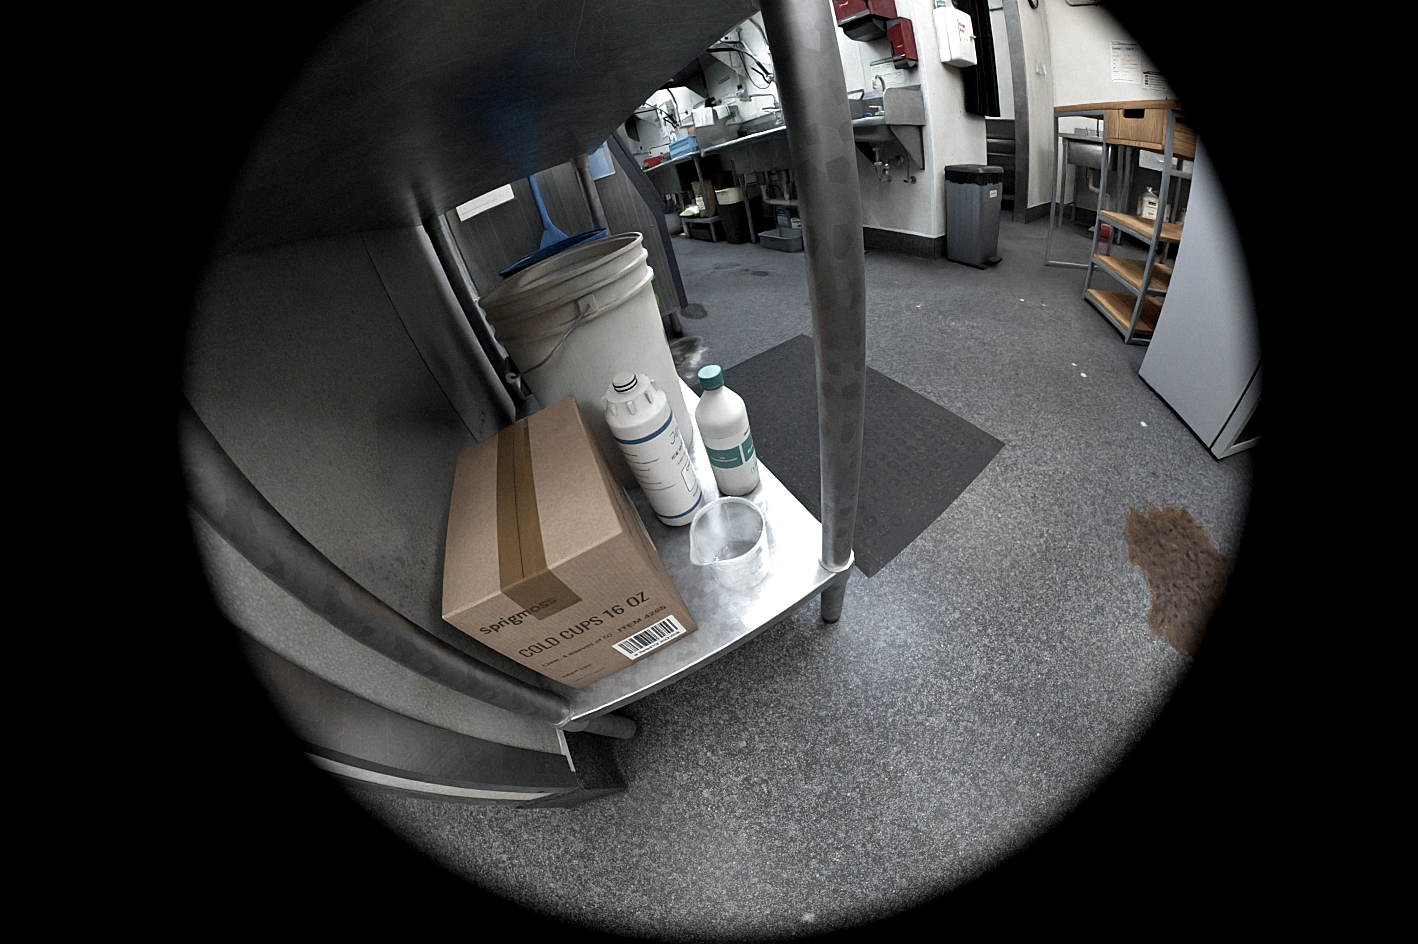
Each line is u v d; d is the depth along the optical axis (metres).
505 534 0.288
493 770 0.214
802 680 0.511
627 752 0.444
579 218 1.242
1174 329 0.575
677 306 1.612
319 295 0.290
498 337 0.489
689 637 0.408
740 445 0.521
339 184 0.198
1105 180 0.878
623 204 1.296
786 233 2.807
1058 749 0.252
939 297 1.524
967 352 1.140
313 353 0.263
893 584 0.612
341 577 0.149
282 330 0.213
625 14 0.164
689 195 3.715
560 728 0.323
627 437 0.435
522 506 0.314
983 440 0.816
